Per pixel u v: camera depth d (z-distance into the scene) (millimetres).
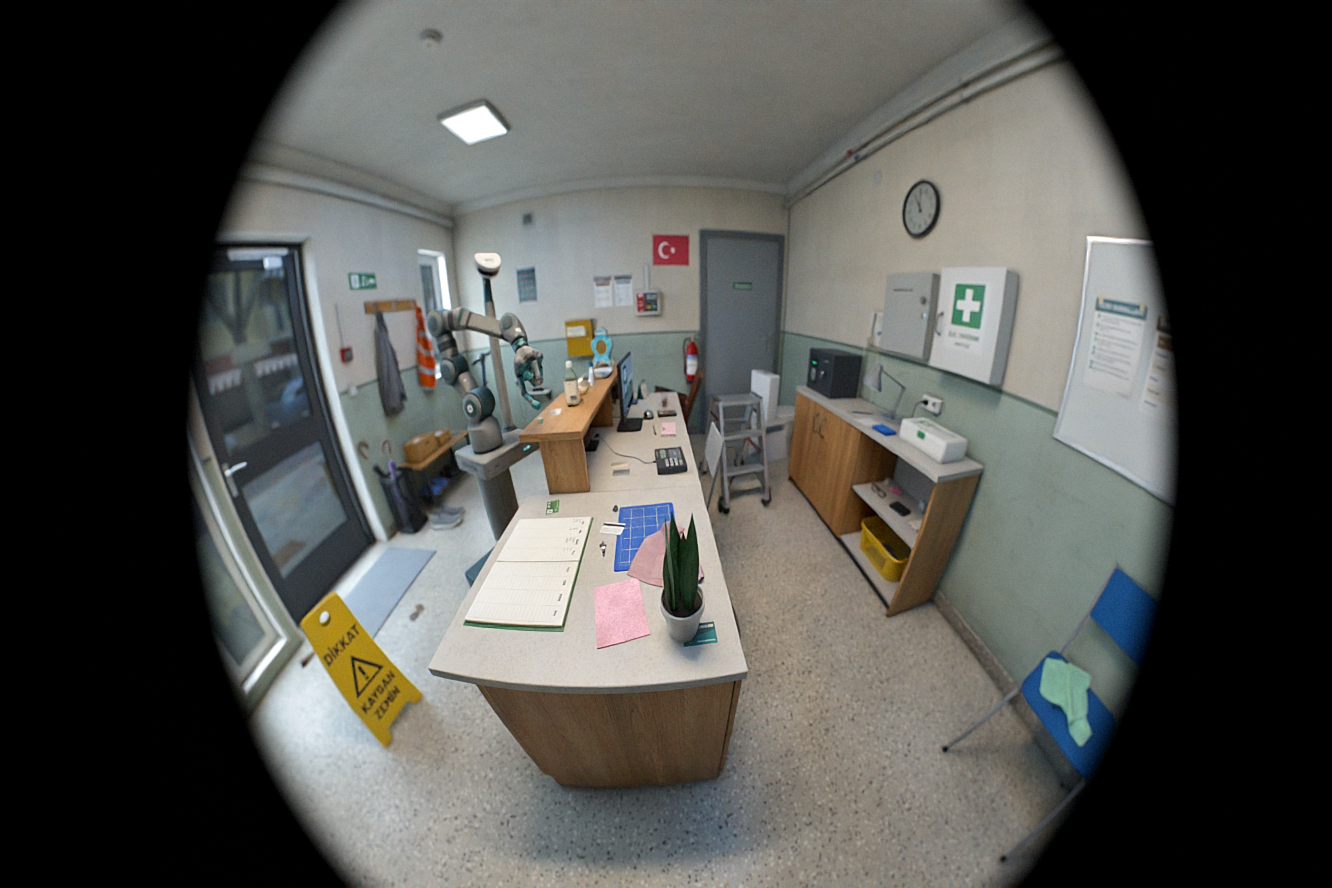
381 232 1636
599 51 1077
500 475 1199
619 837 669
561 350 3286
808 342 2906
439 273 2608
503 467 1148
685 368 3413
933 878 385
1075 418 599
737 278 3211
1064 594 603
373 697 722
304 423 1171
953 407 1269
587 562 829
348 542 1512
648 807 761
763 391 2813
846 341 2253
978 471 1074
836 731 932
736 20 912
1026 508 836
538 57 1022
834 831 629
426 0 468
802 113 1589
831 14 773
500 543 880
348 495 1561
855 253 1992
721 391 3655
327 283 1191
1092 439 527
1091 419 529
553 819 687
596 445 1544
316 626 585
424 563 1684
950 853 422
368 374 1677
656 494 1152
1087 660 436
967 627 1097
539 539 892
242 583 569
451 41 718
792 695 1098
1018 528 871
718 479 2783
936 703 902
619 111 1635
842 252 2157
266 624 675
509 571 762
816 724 974
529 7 715
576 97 1419
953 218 1085
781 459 3116
